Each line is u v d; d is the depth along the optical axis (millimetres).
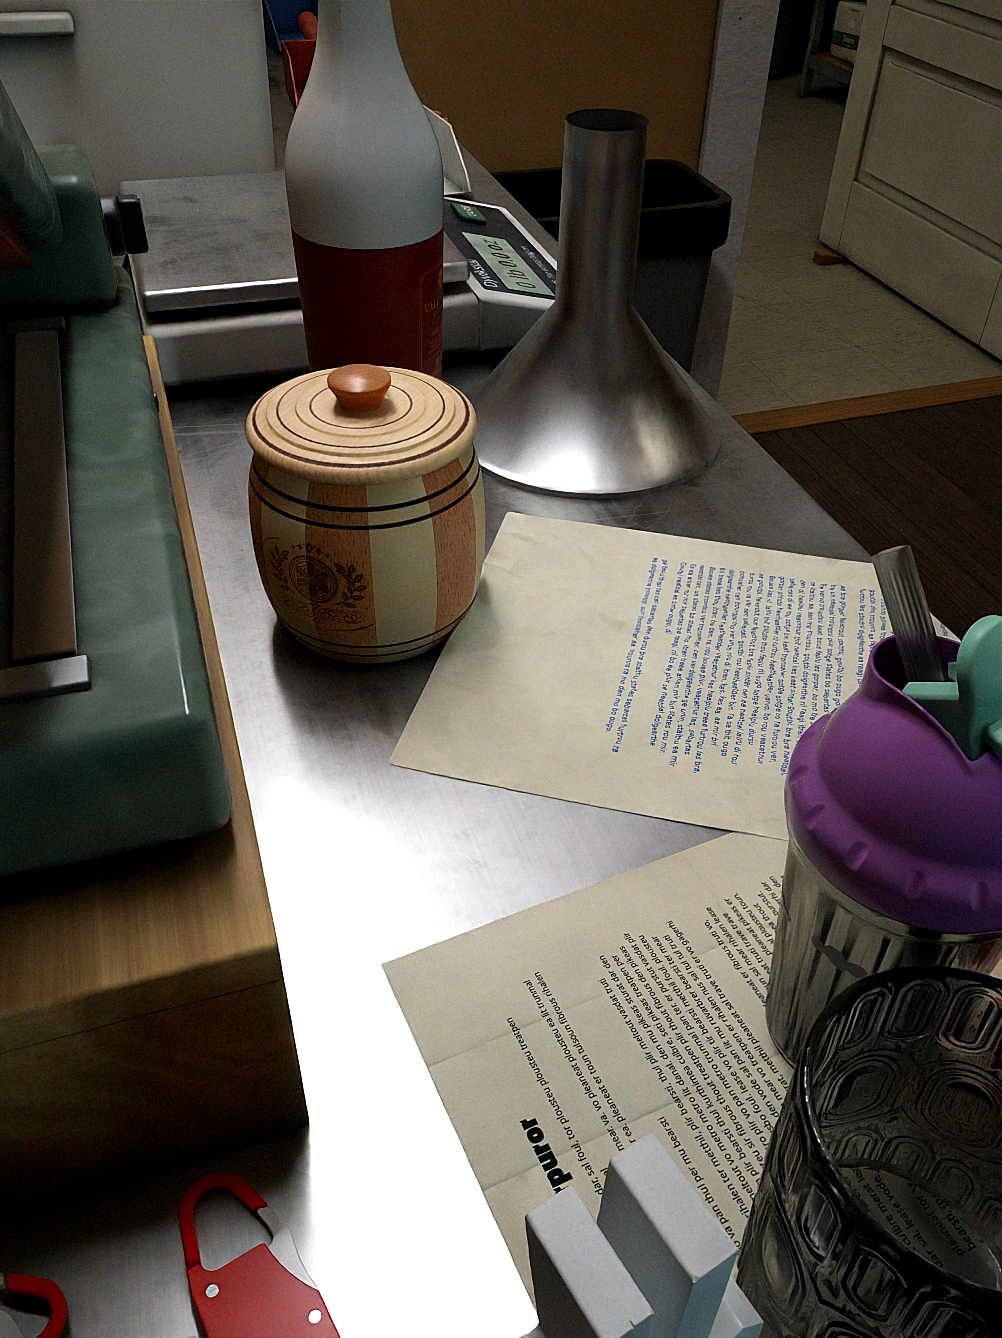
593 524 627
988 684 271
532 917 418
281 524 483
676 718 504
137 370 439
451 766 478
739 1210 338
